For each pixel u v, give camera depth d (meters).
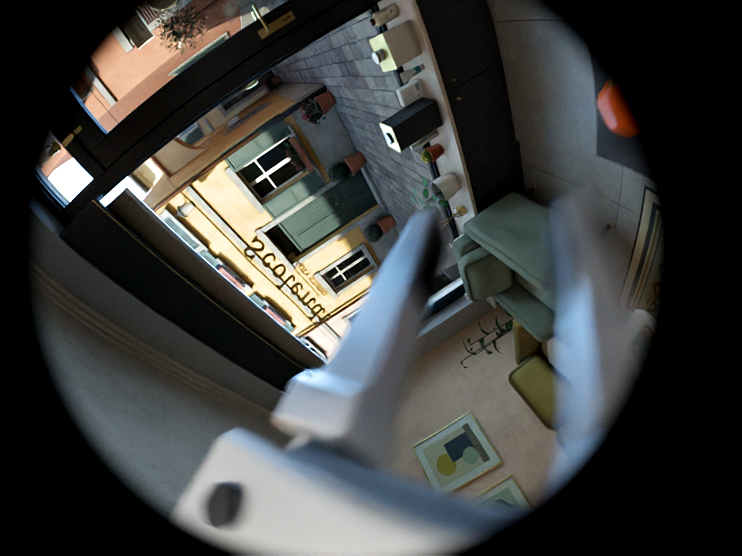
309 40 1.337
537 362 2.144
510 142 1.718
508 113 1.601
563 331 1.769
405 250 0.084
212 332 1.989
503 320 2.824
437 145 1.723
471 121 1.525
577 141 1.287
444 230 0.098
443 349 2.935
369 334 0.066
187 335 1.914
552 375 2.015
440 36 1.235
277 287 2.127
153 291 1.679
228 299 1.981
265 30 1.255
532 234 1.519
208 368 2.143
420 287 0.078
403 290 0.072
